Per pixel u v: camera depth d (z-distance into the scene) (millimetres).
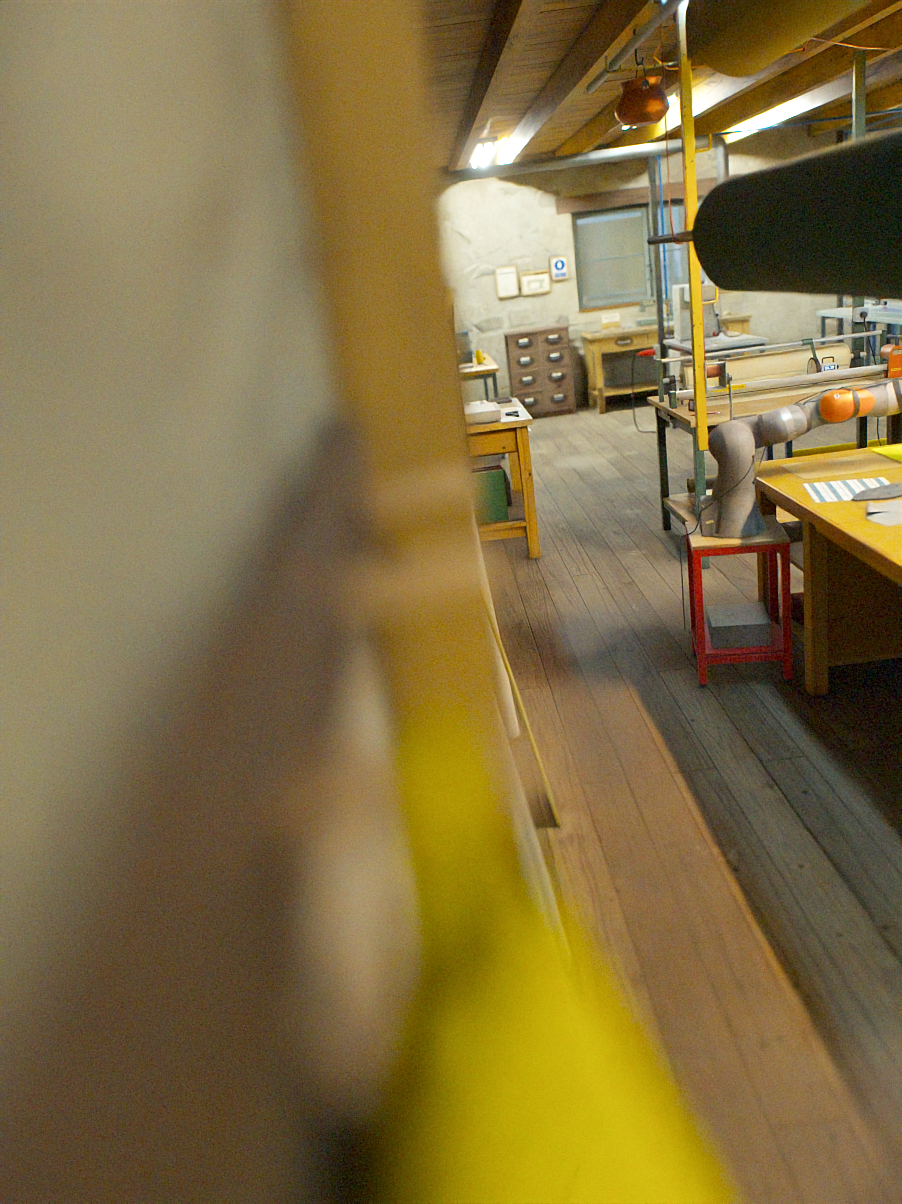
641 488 7638
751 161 11149
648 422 10363
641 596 5317
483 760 260
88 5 248
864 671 4104
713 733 3763
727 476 3931
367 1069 474
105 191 242
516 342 11242
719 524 4027
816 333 11765
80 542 195
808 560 3784
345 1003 436
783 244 2329
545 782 259
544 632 4994
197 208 345
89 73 241
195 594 276
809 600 3830
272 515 398
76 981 134
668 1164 303
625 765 3618
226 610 283
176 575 260
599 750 3748
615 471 8328
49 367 191
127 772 192
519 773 258
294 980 240
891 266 1855
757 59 3079
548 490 7976
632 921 2782
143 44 299
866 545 3080
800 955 2568
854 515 3389
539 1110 240
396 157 701
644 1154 295
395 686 827
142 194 275
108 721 198
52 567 180
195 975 165
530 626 5100
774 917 2722
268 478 415
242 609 282
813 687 3939
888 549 3007
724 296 11594
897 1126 2053
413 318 735
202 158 365
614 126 7842
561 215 11261
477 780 258
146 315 263
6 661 151
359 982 484
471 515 783
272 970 219
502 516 6282
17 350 177
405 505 617
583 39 5185
